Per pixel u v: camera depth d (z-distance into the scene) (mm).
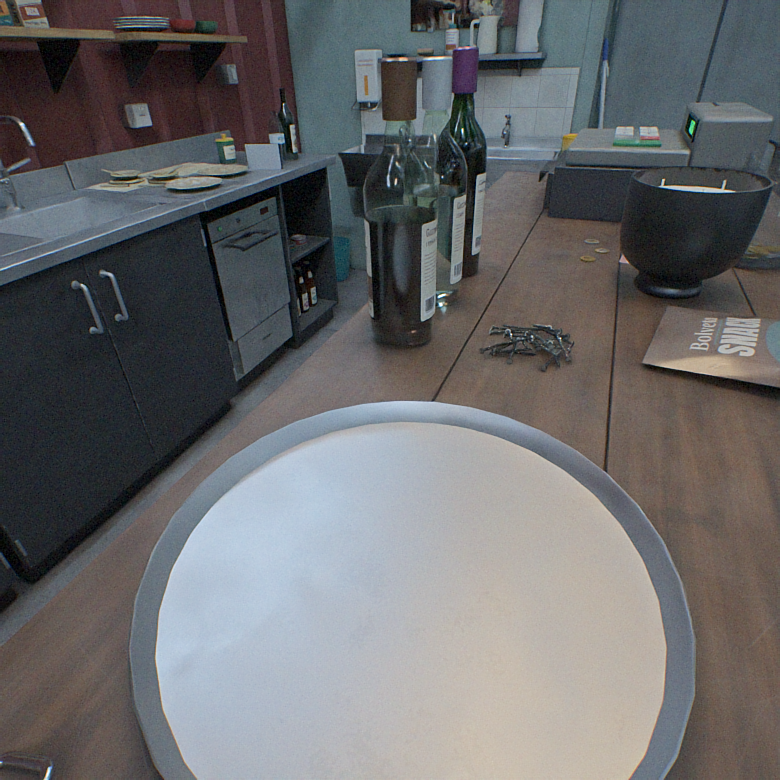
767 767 239
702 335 547
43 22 1587
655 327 623
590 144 1005
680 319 592
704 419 465
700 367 516
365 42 2897
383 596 316
